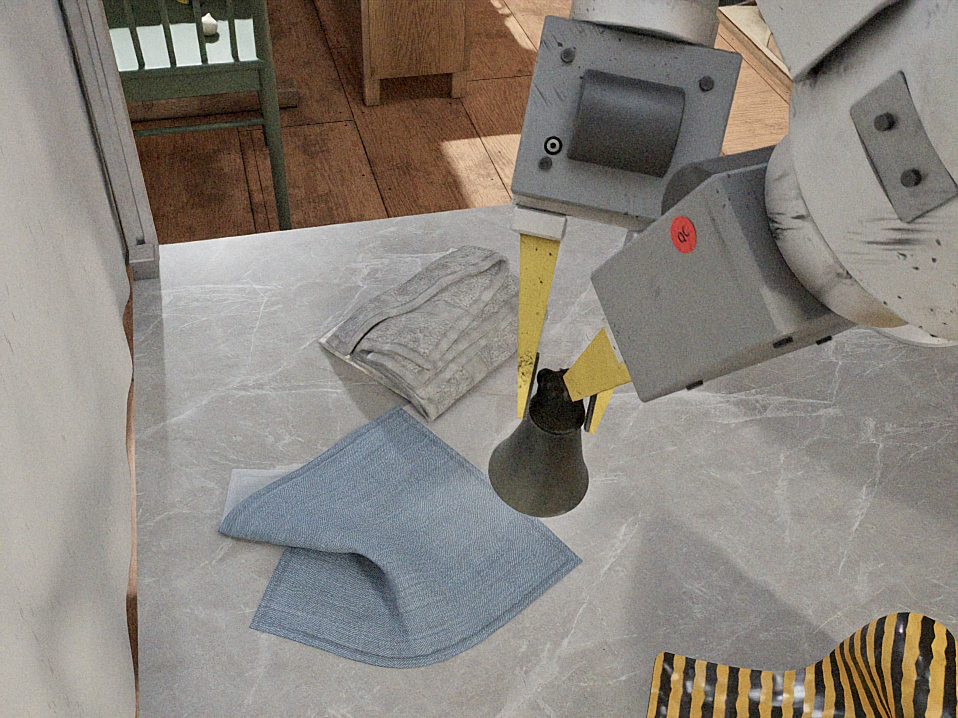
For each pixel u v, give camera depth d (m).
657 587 0.798
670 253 0.298
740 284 0.274
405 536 0.816
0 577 0.439
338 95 2.813
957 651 0.619
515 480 0.499
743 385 0.977
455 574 0.796
